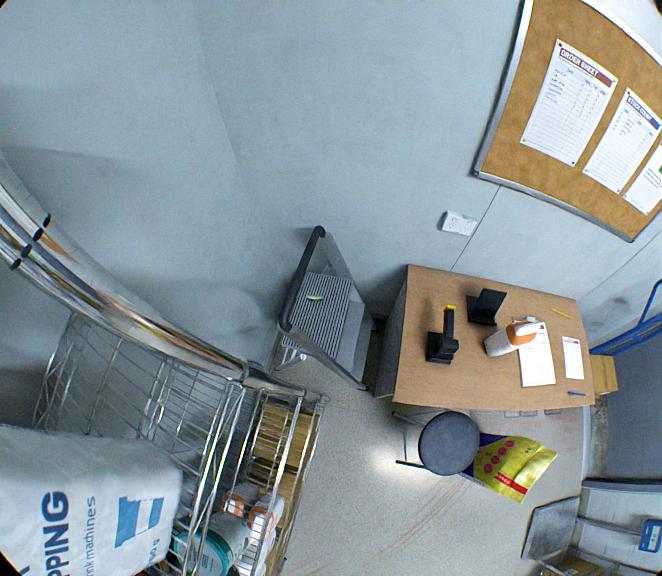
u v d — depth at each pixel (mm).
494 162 481
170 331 100
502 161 469
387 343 1234
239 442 1015
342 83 427
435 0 199
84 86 135
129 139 290
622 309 718
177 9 194
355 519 843
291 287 591
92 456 64
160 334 92
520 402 597
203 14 249
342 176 685
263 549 367
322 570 613
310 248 667
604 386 615
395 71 373
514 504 728
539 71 233
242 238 867
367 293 1308
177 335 106
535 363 666
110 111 216
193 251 602
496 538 602
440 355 690
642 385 523
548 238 619
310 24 299
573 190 424
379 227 844
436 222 748
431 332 775
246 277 957
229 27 296
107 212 297
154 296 472
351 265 1106
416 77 373
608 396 812
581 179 383
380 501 907
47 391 153
